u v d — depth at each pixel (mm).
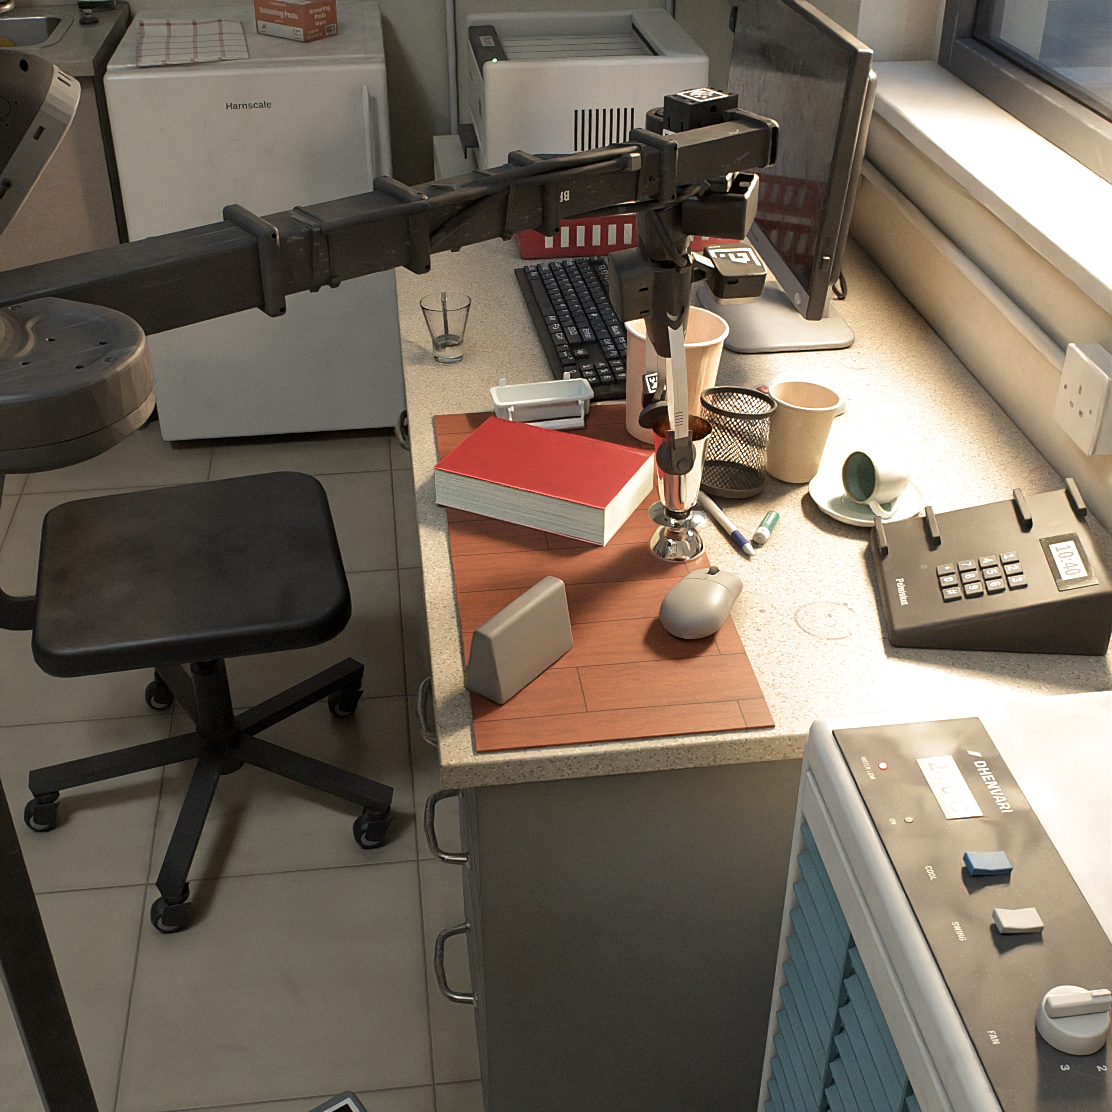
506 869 1273
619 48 2547
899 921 887
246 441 3229
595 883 1297
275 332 3034
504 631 1212
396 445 3211
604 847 1273
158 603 1878
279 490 2128
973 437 1653
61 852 2128
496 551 1441
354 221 899
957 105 1944
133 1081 1785
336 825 2178
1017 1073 783
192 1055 1819
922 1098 857
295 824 2180
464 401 1733
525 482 1468
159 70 2730
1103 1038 792
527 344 1873
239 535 2021
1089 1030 788
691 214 1150
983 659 1291
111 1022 1862
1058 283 1553
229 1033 1849
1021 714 1052
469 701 1242
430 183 973
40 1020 1104
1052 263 1512
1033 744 1023
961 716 1050
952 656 1295
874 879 925
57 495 3027
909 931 877
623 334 1845
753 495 1526
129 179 2818
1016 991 832
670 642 1309
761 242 1837
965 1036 808
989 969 846
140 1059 1813
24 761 2302
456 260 2130
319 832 2165
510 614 1225
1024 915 875
